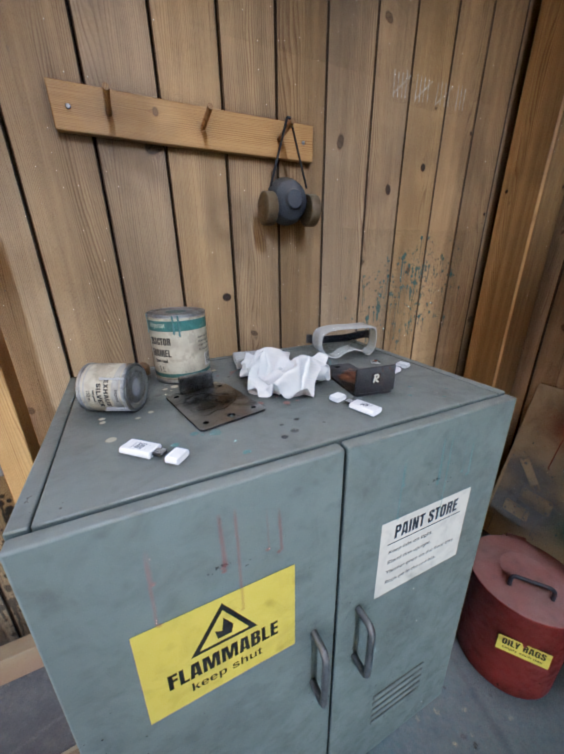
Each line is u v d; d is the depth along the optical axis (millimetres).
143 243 773
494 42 1010
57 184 676
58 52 620
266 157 816
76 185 689
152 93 695
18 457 570
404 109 953
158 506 314
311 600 469
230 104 761
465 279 1287
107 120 661
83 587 306
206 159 776
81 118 644
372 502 459
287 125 752
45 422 803
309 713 569
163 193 759
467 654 971
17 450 566
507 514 1345
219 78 739
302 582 447
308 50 798
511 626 827
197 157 767
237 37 728
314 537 428
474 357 1362
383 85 904
